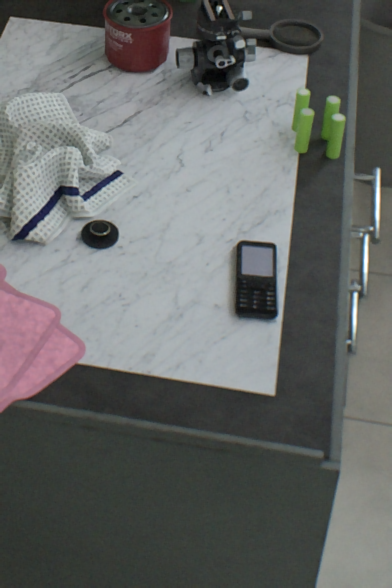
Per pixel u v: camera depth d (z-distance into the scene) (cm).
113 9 184.4
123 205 161.4
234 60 177.2
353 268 265.4
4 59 187.8
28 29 194.6
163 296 148.3
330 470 129.3
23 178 156.6
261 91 182.1
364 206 281.6
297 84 183.6
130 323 144.7
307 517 134.5
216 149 171.0
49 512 143.3
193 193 163.5
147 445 132.8
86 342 142.2
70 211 159.6
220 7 176.4
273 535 137.5
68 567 149.0
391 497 219.1
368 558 209.3
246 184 165.1
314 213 160.8
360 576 206.6
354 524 214.6
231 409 134.8
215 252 154.5
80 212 157.9
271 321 145.2
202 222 158.9
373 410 234.7
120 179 165.1
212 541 140.4
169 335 143.2
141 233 157.1
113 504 140.0
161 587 147.6
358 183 288.1
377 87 270.0
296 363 140.2
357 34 195.6
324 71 186.6
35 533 146.3
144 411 134.5
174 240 156.1
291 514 134.8
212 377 138.3
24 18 197.3
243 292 147.3
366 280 174.8
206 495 135.8
